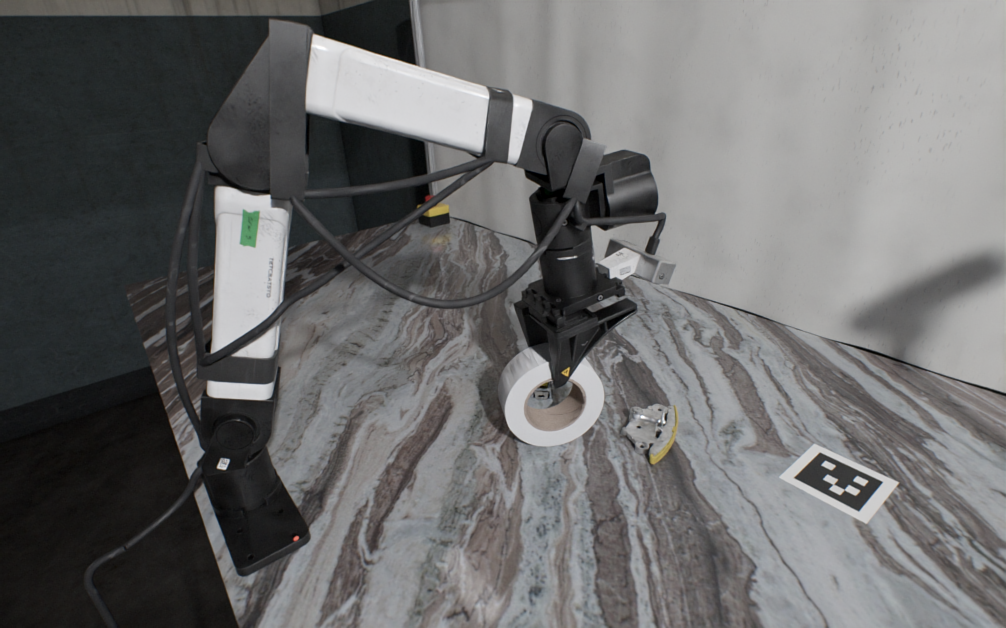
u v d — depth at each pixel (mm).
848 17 680
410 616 441
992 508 509
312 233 2508
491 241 1365
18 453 1981
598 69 1011
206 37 2016
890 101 667
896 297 736
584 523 519
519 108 441
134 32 1887
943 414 640
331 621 440
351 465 614
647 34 913
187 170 2121
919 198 679
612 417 670
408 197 2081
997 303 648
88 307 2073
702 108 868
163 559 1503
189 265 417
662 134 945
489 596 453
